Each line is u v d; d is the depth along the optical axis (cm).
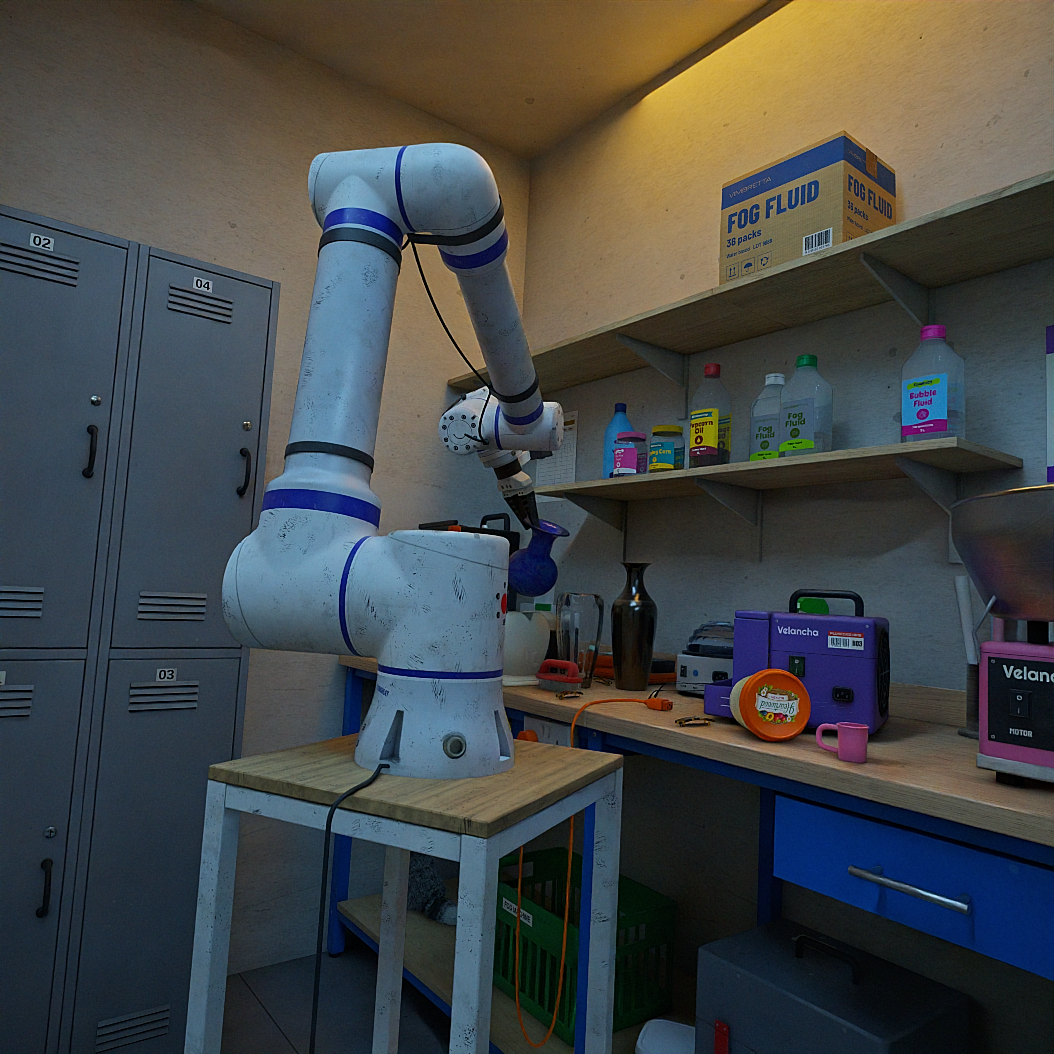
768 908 177.8
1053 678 98.4
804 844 113.6
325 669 237.1
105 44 207.5
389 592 94.1
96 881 158.8
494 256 121.3
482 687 94.2
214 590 174.9
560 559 257.2
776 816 117.7
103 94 206.7
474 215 114.0
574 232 268.2
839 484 179.9
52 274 158.4
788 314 185.5
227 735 175.4
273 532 99.9
